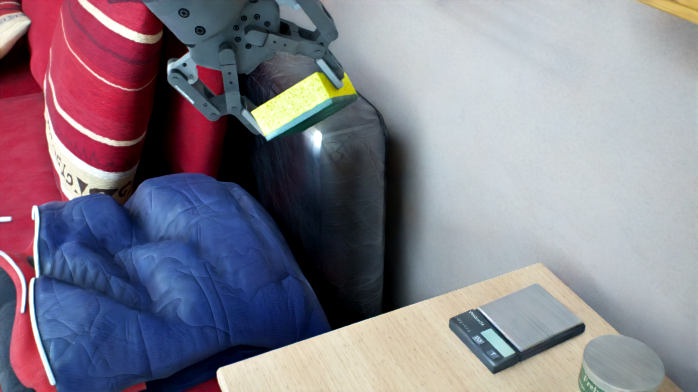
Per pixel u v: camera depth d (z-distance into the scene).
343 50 1.373
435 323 0.770
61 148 1.220
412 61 1.123
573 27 0.766
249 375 0.706
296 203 1.173
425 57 1.082
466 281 1.129
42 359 0.848
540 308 0.763
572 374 0.707
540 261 0.927
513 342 0.721
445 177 1.113
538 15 0.815
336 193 1.097
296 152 1.108
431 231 1.203
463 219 1.091
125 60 1.123
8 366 0.951
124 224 1.021
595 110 0.765
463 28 0.966
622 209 0.762
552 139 0.844
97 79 1.146
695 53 0.630
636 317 0.782
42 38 1.698
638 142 0.718
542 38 0.818
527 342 0.720
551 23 0.797
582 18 0.750
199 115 1.261
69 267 0.935
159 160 1.476
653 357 0.670
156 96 1.415
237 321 0.942
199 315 0.917
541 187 0.887
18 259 1.011
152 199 1.044
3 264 1.007
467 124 1.015
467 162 1.039
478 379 0.702
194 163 1.305
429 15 1.041
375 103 1.293
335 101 0.589
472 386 0.694
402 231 1.316
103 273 0.930
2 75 1.894
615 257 0.790
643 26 0.677
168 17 0.509
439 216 1.163
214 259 0.960
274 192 1.283
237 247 0.974
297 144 1.096
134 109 1.169
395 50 1.169
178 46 1.272
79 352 0.856
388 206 1.349
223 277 0.948
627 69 0.708
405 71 1.154
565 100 0.806
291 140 1.118
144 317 0.892
